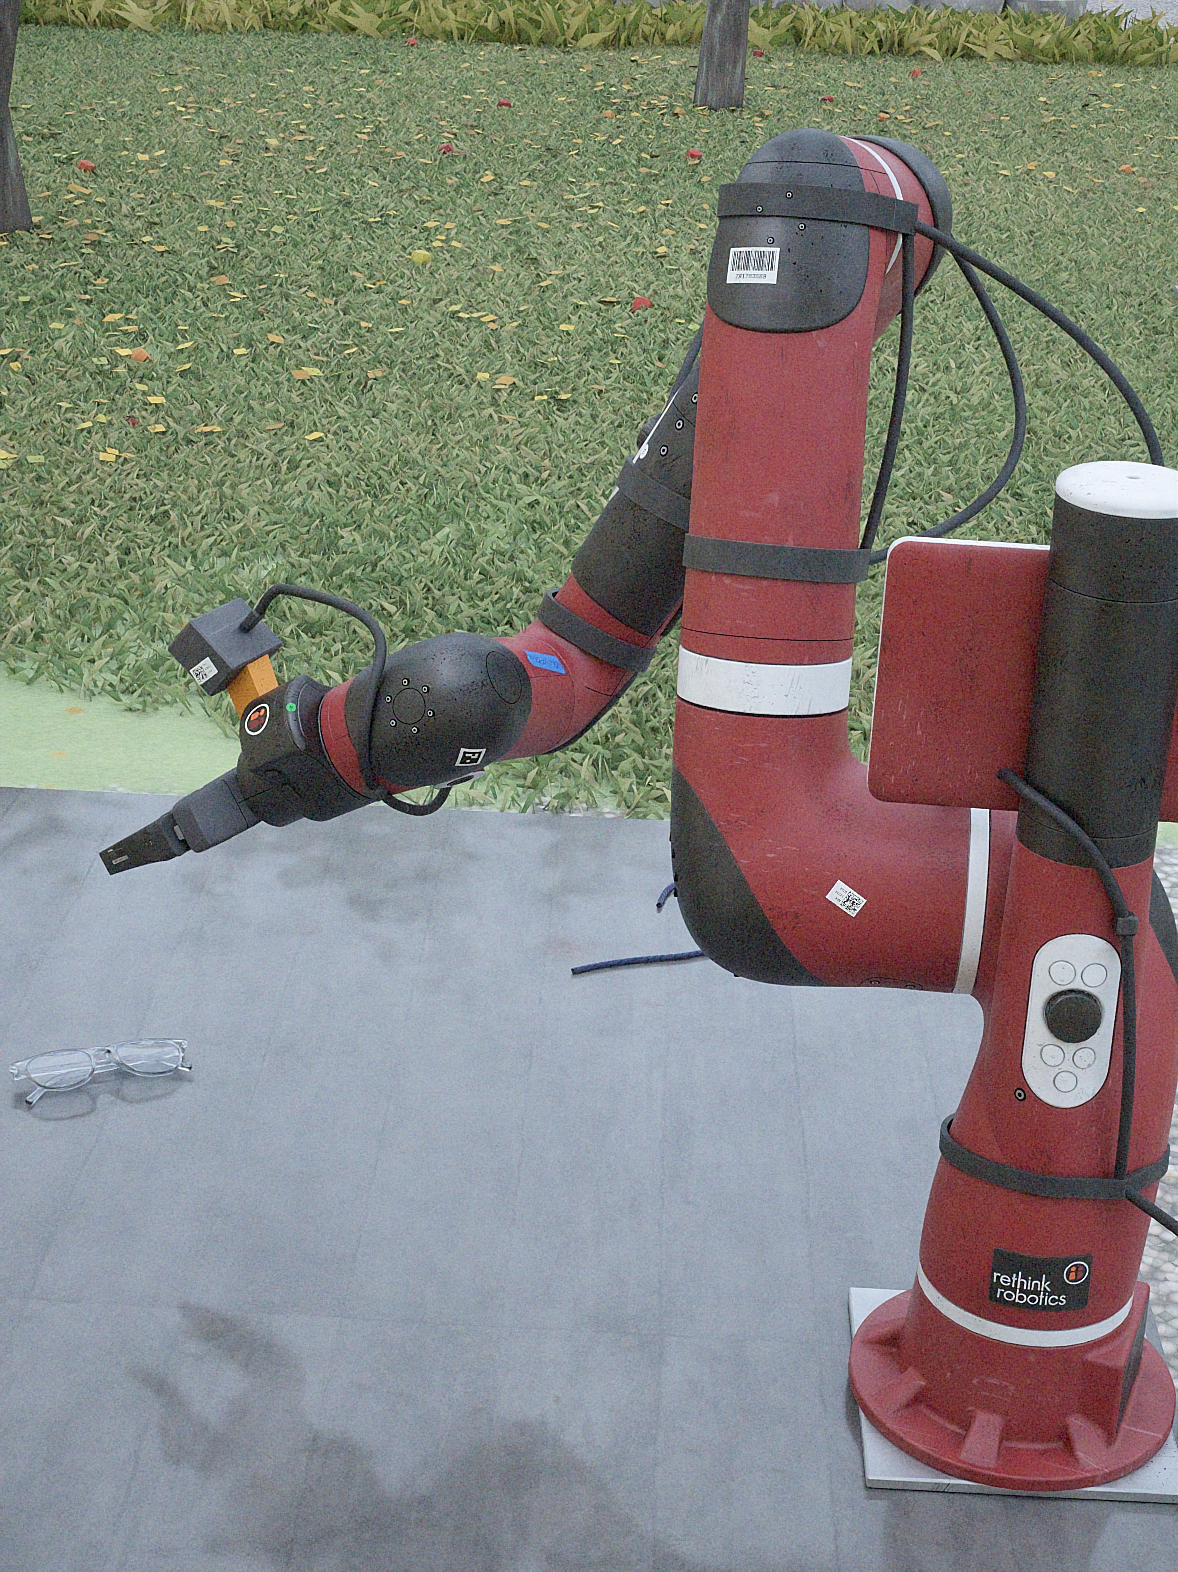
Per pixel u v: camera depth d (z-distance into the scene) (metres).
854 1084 1.928
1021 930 1.410
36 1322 1.605
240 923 2.140
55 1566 1.395
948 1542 1.443
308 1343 1.596
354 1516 1.445
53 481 5.826
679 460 1.625
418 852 2.286
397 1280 1.664
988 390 6.922
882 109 11.913
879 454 6.284
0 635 4.887
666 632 1.699
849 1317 1.645
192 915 2.151
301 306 7.533
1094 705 1.336
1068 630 1.331
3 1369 1.558
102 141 10.184
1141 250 8.919
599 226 9.029
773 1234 1.732
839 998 2.057
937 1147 1.847
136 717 4.586
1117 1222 1.458
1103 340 7.586
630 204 9.370
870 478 6.079
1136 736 1.343
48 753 4.415
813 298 1.407
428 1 14.444
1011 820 1.465
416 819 2.354
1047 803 1.364
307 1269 1.672
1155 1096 1.457
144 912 2.152
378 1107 1.869
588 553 1.684
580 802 4.307
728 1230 1.735
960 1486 1.481
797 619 1.440
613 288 8.005
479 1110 1.871
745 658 1.446
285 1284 1.655
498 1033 1.980
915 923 1.457
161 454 6.031
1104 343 7.494
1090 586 1.313
